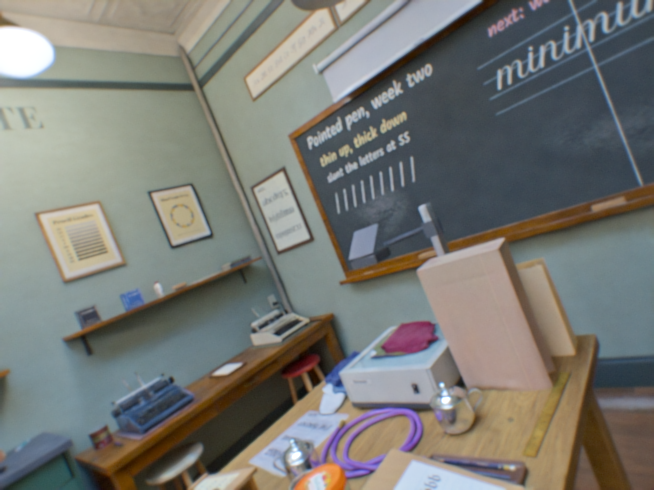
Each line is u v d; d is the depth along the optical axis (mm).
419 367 1049
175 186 3002
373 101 2440
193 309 2857
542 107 1905
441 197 2337
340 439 1111
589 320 2041
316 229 3035
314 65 2435
